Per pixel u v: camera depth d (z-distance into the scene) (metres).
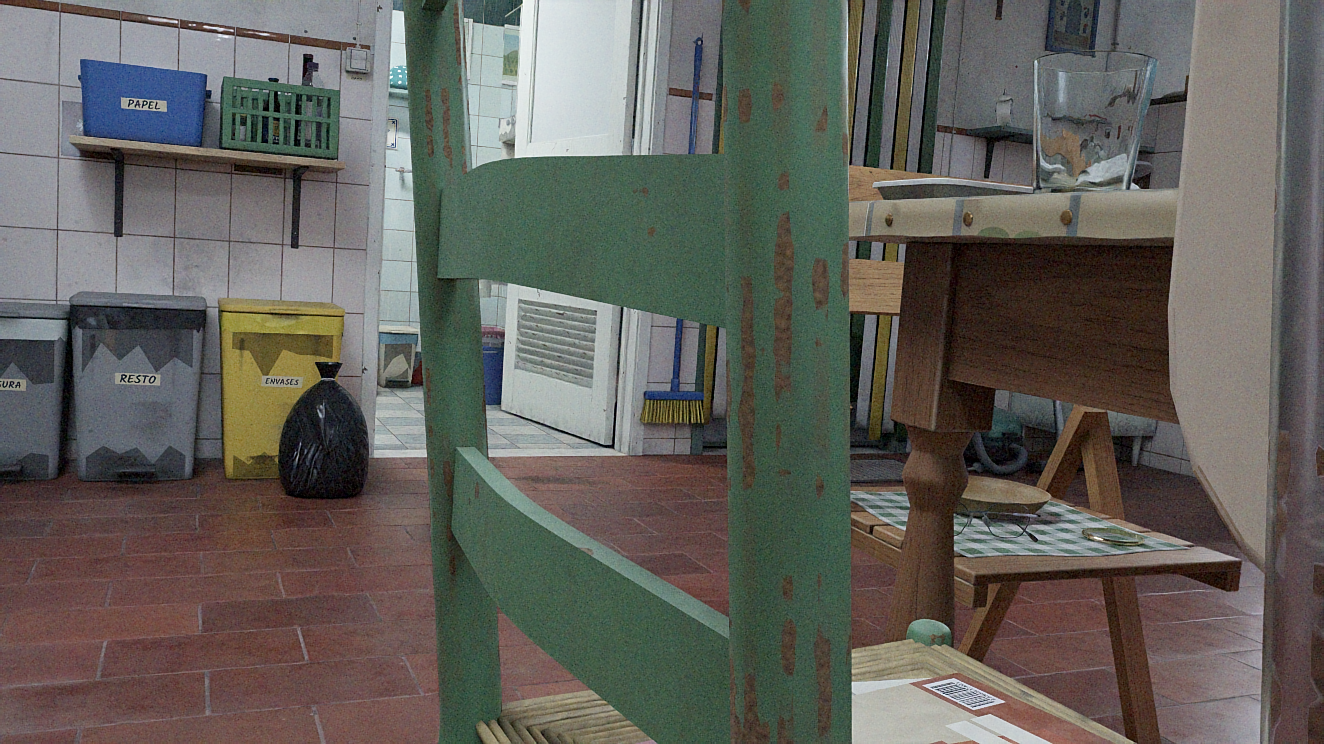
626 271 0.319
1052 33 4.421
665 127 3.822
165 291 3.254
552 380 4.361
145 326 2.935
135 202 3.194
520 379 4.600
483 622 0.580
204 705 1.610
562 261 0.352
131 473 2.985
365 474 2.998
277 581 2.211
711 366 3.971
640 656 0.337
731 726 0.281
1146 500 3.735
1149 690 1.286
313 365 3.126
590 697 0.628
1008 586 1.470
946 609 0.834
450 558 0.570
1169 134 4.418
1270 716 0.136
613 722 0.603
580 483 3.371
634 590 0.340
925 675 0.705
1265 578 0.137
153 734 1.507
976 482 1.338
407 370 5.318
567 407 4.258
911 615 0.834
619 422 3.968
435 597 0.584
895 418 0.846
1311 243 0.123
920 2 4.262
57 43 3.069
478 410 0.566
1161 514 3.510
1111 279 0.662
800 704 0.266
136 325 2.926
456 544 0.569
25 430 2.893
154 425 2.988
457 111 0.543
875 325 4.248
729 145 0.257
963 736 0.594
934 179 0.777
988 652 2.079
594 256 0.334
